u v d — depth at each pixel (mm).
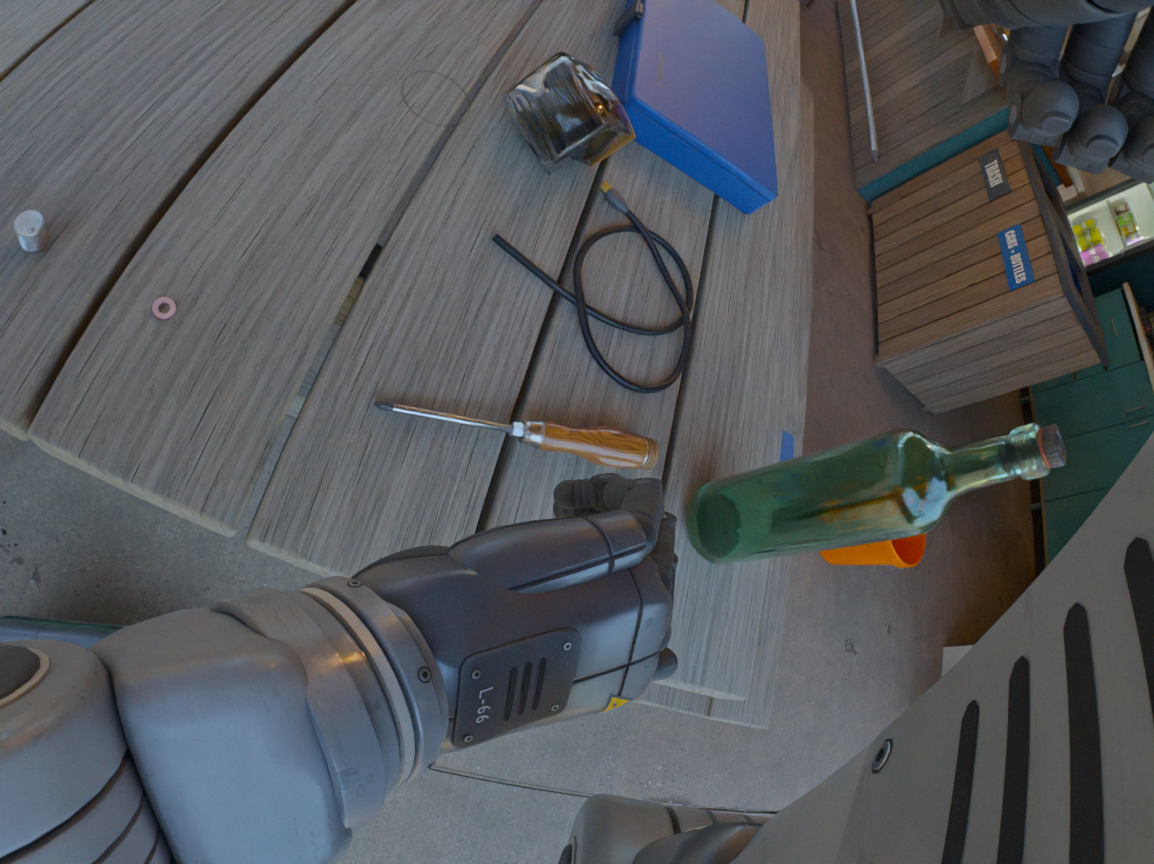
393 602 150
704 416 583
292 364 370
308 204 400
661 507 227
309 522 354
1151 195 3087
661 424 547
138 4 340
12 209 273
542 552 176
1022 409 3595
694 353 598
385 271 425
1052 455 312
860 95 3053
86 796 73
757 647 969
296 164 400
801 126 1590
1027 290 1855
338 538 362
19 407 262
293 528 347
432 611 153
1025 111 141
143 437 304
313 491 360
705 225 665
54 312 283
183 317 332
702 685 501
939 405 2468
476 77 524
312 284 390
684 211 649
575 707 190
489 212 494
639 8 630
